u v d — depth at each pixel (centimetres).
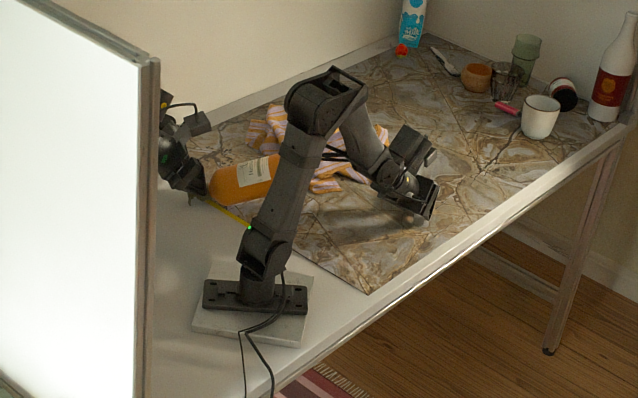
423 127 250.6
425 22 300.3
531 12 276.7
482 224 218.7
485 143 247.5
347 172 227.0
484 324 319.9
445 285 334.1
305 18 258.8
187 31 226.7
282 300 185.2
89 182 129.8
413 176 204.4
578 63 273.3
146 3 213.2
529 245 358.7
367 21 281.7
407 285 200.4
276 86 260.1
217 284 187.1
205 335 179.3
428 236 212.0
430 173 233.0
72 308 144.5
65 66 123.7
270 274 179.5
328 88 175.5
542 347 314.1
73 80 123.7
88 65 120.6
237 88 249.7
